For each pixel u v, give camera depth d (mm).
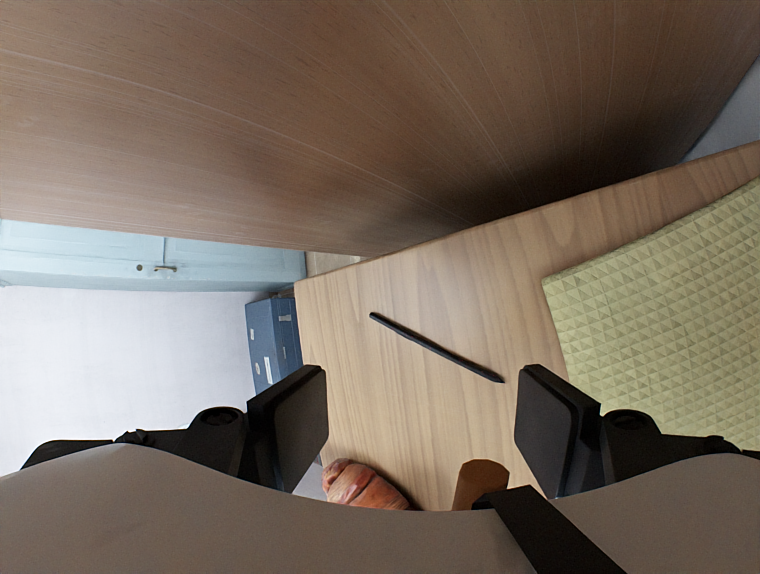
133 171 126
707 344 76
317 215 270
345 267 262
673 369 88
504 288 167
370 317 229
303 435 67
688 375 81
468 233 186
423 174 216
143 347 1135
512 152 193
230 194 191
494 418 160
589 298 123
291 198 221
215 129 119
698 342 80
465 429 172
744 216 65
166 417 1108
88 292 934
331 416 262
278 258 1594
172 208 187
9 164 59
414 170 208
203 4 55
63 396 656
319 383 84
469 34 88
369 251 475
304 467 64
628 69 95
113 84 66
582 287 127
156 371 1157
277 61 90
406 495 194
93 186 121
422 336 203
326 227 312
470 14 78
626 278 113
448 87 121
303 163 172
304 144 152
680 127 141
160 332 1245
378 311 232
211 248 1249
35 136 59
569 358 127
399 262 222
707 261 81
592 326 120
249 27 71
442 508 171
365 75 107
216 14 60
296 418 65
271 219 258
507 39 90
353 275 253
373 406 227
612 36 77
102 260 783
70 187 109
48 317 702
